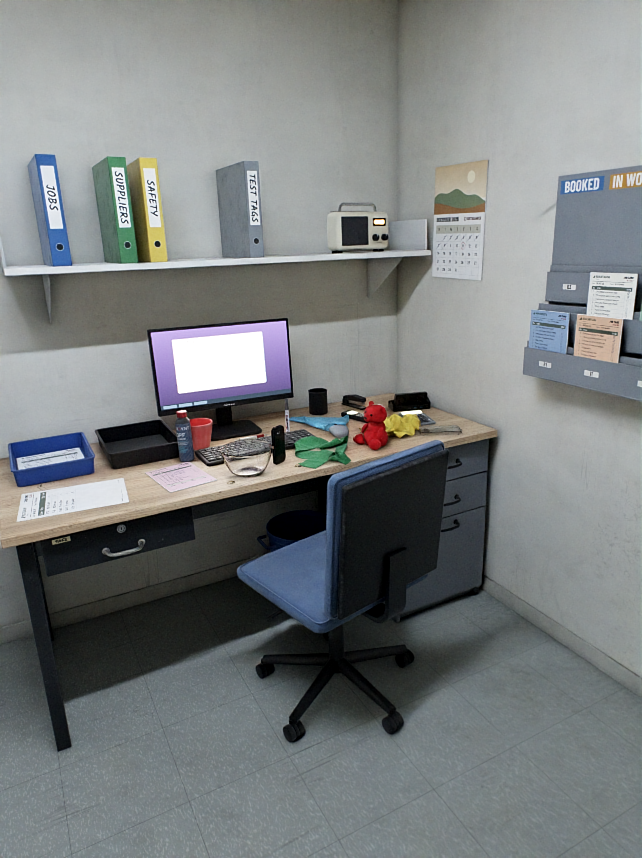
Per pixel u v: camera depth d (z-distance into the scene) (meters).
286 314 2.574
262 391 2.394
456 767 1.742
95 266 1.902
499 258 2.208
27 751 1.849
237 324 2.300
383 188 2.641
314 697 1.911
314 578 1.850
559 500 2.150
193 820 1.609
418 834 1.552
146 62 2.095
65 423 2.265
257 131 2.328
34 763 1.805
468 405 2.497
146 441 2.312
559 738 1.831
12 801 1.684
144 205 1.934
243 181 2.073
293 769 1.753
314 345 2.674
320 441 2.224
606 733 1.844
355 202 2.595
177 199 2.253
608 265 1.818
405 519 1.677
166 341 2.202
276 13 2.254
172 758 1.804
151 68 2.106
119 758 1.811
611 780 1.687
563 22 1.823
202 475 1.954
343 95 2.452
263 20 2.239
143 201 1.935
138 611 2.533
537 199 2.015
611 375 1.760
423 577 1.910
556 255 1.978
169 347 2.210
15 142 1.976
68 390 2.241
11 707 2.028
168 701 2.029
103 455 2.181
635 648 1.973
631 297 1.714
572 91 1.834
